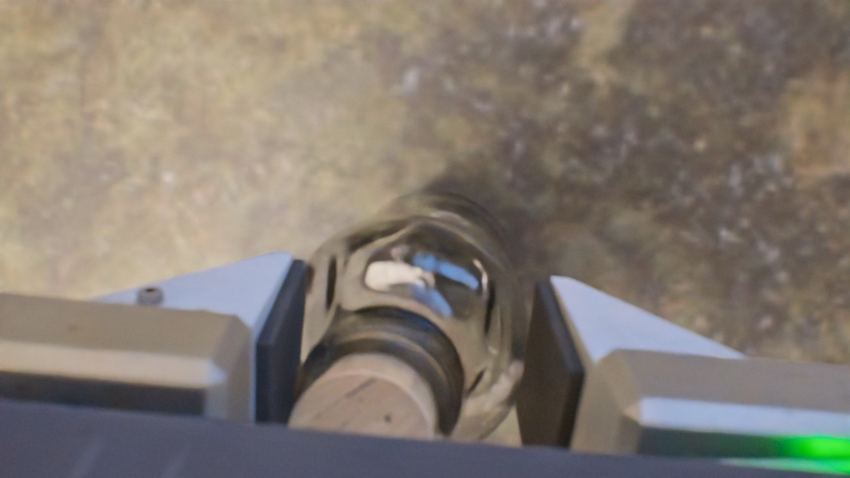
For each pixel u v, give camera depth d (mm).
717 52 159
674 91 161
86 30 172
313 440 51
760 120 160
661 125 162
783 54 158
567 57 162
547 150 166
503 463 51
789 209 162
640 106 162
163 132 174
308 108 169
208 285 84
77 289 182
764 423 60
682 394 62
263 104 170
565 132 165
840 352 166
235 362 63
